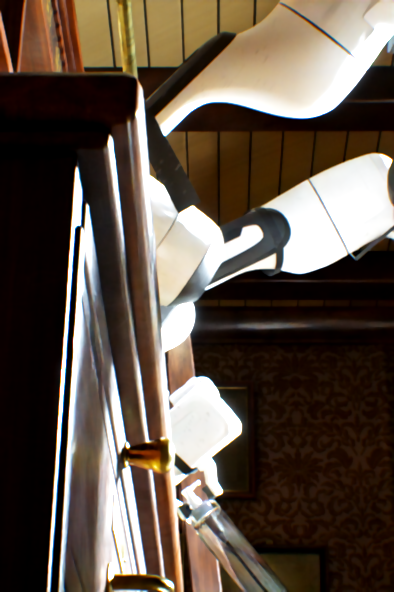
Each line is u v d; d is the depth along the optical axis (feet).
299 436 15.388
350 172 5.410
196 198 4.248
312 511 14.930
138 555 2.932
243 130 12.210
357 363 15.845
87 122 1.743
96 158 1.755
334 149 13.133
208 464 5.394
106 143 1.734
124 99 1.739
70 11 8.816
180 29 11.606
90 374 1.917
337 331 15.950
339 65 4.118
